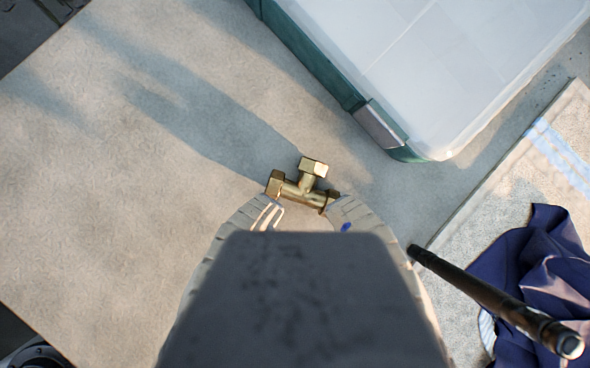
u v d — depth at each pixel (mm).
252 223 125
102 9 195
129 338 213
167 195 208
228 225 113
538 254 205
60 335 208
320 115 214
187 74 203
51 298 205
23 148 197
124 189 205
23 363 288
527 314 120
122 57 198
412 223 227
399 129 164
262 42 206
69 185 201
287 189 195
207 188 210
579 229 236
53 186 200
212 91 205
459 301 231
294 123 213
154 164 205
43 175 199
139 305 212
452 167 227
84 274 206
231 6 203
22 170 198
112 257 207
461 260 228
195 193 210
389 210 224
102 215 205
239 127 209
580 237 237
